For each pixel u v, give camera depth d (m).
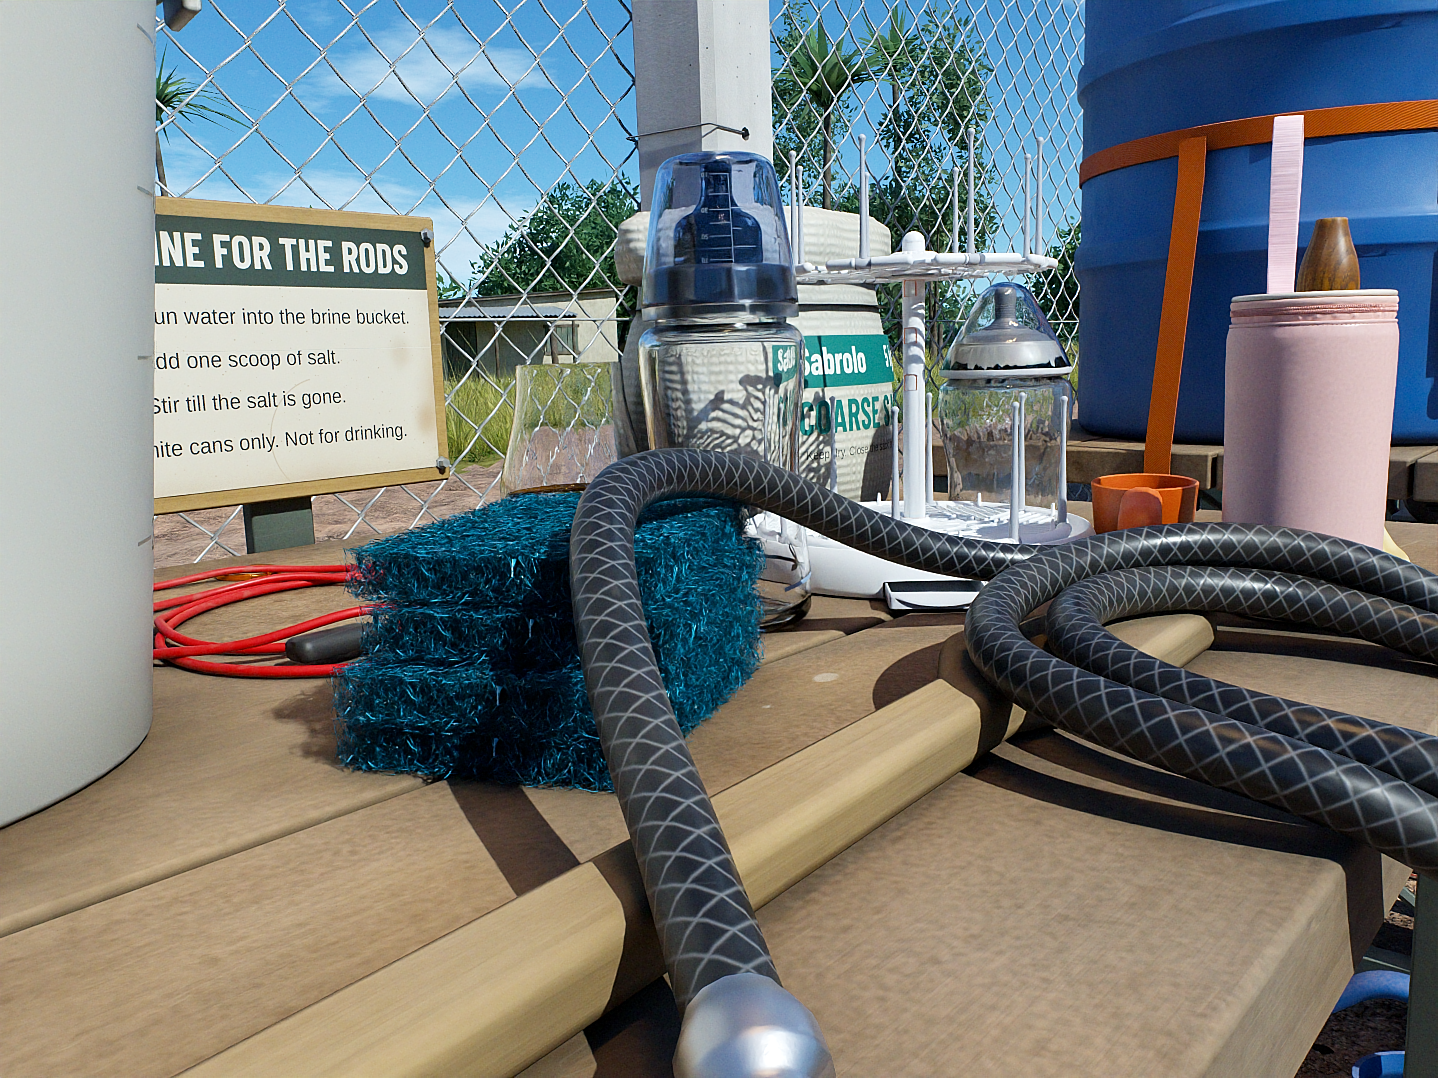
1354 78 1.055
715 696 0.366
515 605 0.311
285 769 0.316
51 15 0.266
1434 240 1.055
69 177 0.276
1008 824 0.265
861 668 0.398
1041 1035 0.184
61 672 0.290
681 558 0.330
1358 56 1.051
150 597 0.343
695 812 0.195
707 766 0.308
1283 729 0.256
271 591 0.556
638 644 0.238
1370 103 1.053
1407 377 1.083
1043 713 0.281
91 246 0.287
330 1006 0.164
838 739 0.273
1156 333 1.204
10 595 0.272
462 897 0.237
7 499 0.268
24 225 0.264
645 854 0.191
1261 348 0.431
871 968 0.205
